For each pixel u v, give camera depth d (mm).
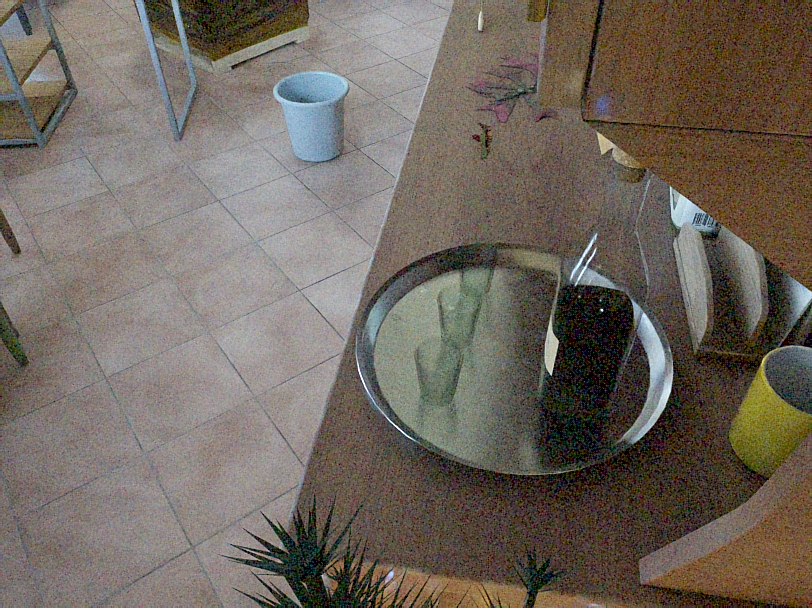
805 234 290
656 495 584
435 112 1087
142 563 1478
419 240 846
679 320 739
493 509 576
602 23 245
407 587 600
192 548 1502
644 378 677
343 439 629
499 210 891
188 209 2442
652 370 681
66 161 2688
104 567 1472
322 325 2006
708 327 679
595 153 992
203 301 2087
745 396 597
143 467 1655
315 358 1910
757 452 583
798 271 304
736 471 601
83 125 2898
